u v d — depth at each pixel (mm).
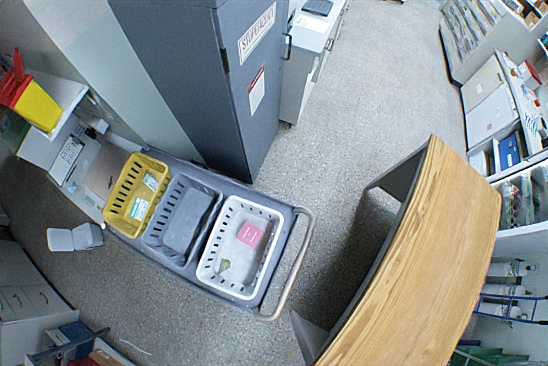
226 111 807
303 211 716
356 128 1940
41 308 876
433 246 726
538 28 857
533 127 1020
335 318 1396
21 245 1317
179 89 771
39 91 354
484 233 741
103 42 469
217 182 823
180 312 1368
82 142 1026
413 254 716
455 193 806
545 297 524
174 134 1117
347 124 1950
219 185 819
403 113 2040
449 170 844
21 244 1324
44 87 511
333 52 2297
